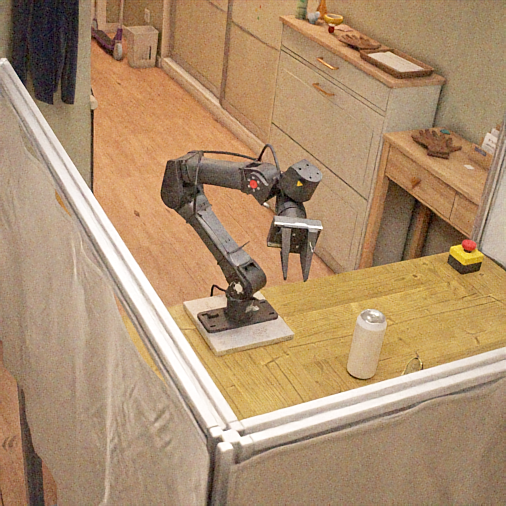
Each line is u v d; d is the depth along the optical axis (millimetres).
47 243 1147
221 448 669
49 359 1283
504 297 2134
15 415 2604
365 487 763
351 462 731
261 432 690
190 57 5376
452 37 2983
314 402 731
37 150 1167
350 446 716
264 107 4464
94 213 993
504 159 2174
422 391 760
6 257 1477
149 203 3949
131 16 6096
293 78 3588
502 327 2010
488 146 2771
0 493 2323
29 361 1365
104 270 919
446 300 2091
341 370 1796
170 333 798
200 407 709
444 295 2111
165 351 771
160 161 4375
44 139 1160
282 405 1675
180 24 5442
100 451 1032
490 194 2221
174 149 4530
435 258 2274
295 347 1850
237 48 4646
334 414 720
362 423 740
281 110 3732
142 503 855
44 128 1191
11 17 2707
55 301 1147
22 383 1620
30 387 1401
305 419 710
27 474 1934
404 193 3271
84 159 3119
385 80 2972
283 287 2061
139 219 3802
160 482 800
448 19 2986
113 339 856
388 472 767
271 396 1696
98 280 888
